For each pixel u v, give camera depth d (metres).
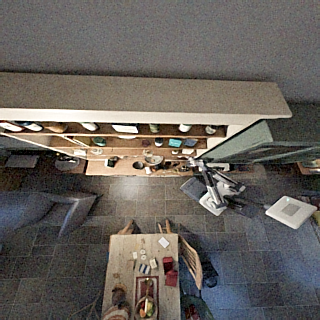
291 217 0.601
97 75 0.479
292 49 0.384
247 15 0.305
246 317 1.710
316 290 1.852
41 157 1.623
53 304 1.677
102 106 0.399
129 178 2.363
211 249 1.990
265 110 0.423
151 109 0.403
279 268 1.934
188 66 0.441
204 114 0.414
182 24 0.323
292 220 0.588
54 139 0.966
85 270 1.825
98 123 0.717
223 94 0.443
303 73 0.469
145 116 0.490
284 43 0.367
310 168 2.050
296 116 0.576
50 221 1.645
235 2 0.283
